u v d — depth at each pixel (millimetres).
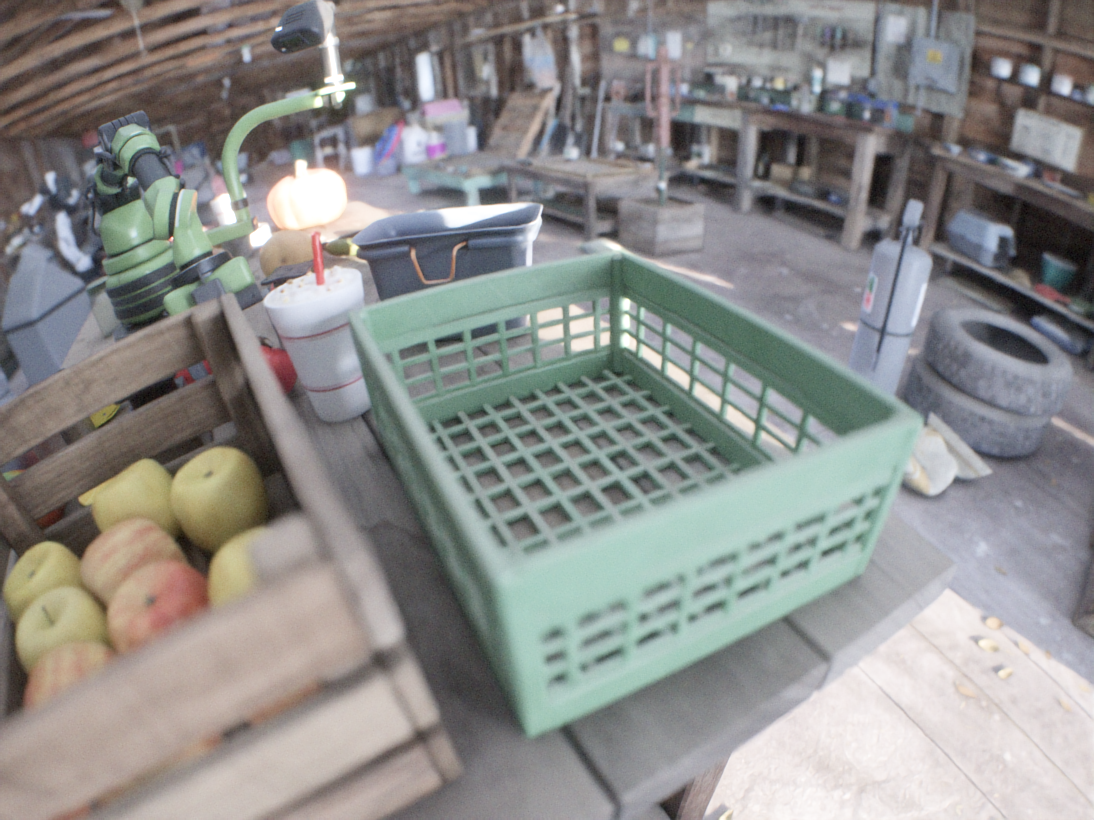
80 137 7320
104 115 6354
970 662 1208
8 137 3945
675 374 581
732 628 338
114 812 178
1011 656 1207
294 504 452
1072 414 1987
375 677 219
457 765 289
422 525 420
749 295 2728
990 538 1483
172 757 236
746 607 334
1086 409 2026
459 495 254
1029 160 2342
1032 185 2072
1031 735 1060
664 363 505
